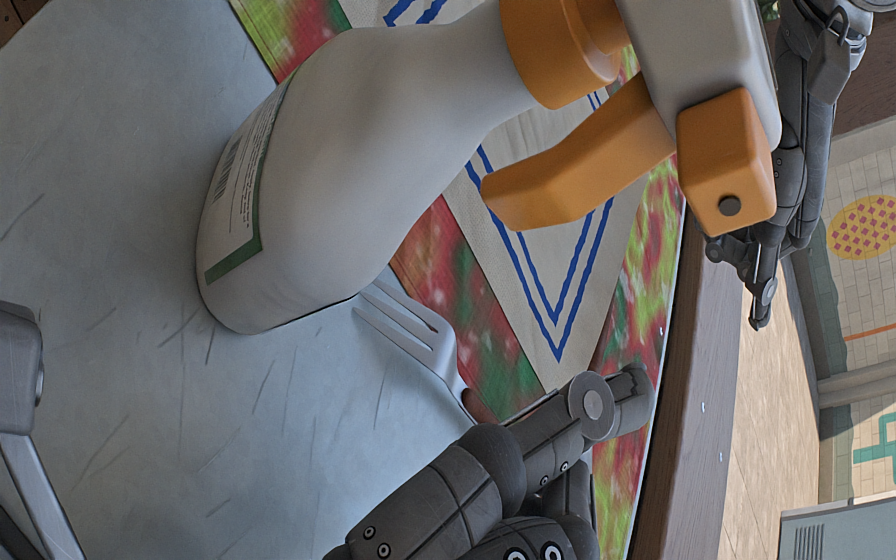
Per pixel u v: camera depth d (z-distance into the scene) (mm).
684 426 568
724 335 718
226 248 212
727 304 749
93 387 196
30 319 96
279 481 255
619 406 207
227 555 229
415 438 322
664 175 677
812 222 372
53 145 194
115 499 196
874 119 800
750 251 427
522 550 162
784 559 4619
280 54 288
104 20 216
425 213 353
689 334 635
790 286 6747
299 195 183
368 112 173
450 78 162
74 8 204
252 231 198
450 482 171
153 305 222
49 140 192
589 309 470
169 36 241
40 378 96
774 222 372
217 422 237
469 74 158
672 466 545
